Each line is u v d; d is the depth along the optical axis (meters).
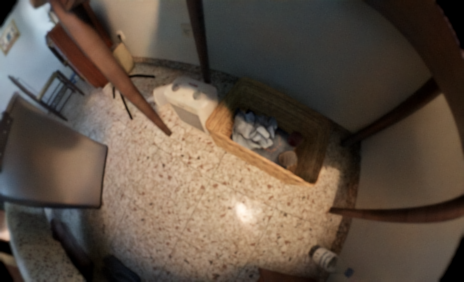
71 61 0.419
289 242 0.440
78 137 0.390
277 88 0.627
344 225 0.409
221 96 0.719
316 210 0.485
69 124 0.705
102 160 0.551
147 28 0.542
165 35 0.572
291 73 0.502
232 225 0.481
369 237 0.244
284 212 0.494
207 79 0.711
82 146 0.414
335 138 0.619
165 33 0.557
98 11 0.386
